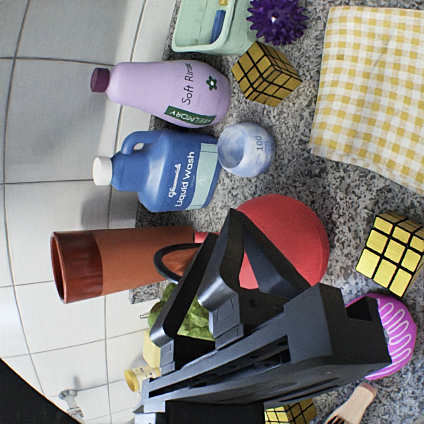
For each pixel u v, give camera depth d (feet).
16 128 1.242
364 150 0.940
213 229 1.660
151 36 1.470
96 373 2.250
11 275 1.501
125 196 1.812
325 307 0.239
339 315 0.242
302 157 1.179
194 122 1.419
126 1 1.281
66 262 1.213
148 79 1.196
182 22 1.398
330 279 1.106
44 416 0.200
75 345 1.999
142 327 2.363
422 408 0.722
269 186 1.330
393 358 0.768
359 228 1.000
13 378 0.207
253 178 1.403
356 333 0.238
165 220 1.988
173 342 0.479
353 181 1.007
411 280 0.692
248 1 1.130
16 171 1.328
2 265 1.443
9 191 1.340
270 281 0.463
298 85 1.142
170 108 1.311
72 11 1.142
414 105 0.767
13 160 1.296
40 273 1.628
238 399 0.311
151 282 1.571
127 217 1.880
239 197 1.485
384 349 0.245
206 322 1.246
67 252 1.234
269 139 1.204
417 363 0.782
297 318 0.261
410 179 0.814
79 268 1.246
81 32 1.231
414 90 0.756
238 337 0.330
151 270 1.507
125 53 1.432
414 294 0.822
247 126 1.187
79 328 1.967
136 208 1.895
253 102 1.360
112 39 1.350
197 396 0.277
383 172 0.897
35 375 1.847
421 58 0.705
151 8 1.383
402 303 0.814
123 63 1.150
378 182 0.927
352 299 1.026
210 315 0.590
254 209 0.988
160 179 1.391
